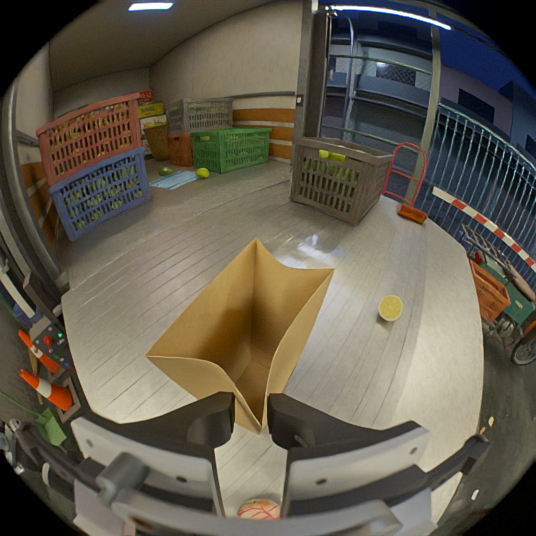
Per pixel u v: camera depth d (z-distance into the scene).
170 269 0.521
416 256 0.647
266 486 0.186
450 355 0.365
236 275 0.156
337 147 0.607
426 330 0.411
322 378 0.333
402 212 0.894
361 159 0.579
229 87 1.306
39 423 0.362
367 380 0.326
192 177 1.159
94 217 0.673
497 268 0.862
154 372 0.313
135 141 0.653
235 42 0.917
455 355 0.366
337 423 0.062
